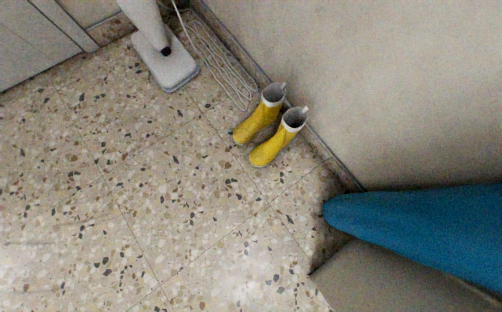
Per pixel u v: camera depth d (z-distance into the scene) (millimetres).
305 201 592
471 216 188
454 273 226
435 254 221
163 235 561
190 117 660
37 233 559
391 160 385
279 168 618
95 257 544
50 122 649
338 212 461
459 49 207
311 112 528
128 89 685
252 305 519
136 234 561
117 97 676
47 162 613
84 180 600
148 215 575
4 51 589
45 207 578
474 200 190
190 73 679
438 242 215
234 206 585
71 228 563
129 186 597
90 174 605
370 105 348
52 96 674
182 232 564
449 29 204
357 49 305
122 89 685
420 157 325
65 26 617
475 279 205
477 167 260
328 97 432
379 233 312
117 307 514
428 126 283
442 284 286
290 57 462
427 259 251
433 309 265
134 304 516
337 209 468
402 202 281
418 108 280
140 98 677
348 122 425
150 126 650
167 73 663
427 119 278
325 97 441
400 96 292
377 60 289
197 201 588
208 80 699
